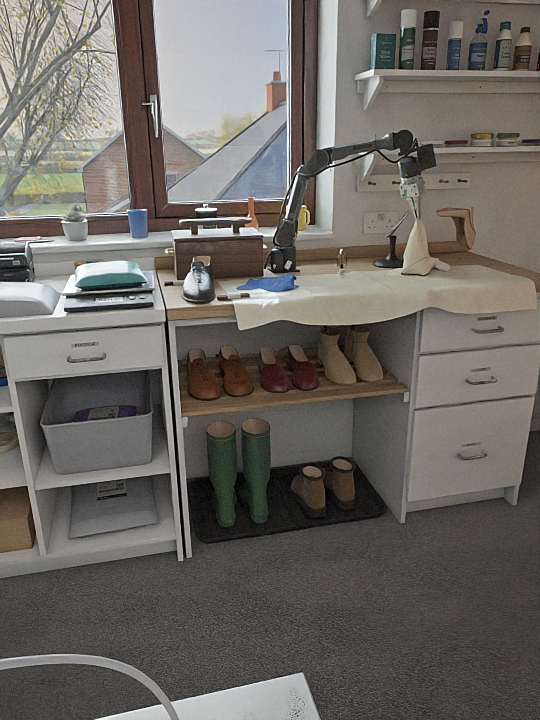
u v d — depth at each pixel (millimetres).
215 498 2228
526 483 2417
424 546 2049
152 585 1885
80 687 1533
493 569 1934
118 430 1818
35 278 2050
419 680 1539
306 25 2213
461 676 1548
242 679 1549
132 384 2209
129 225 2189
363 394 1958
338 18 2033
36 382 1982
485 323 1934
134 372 2199
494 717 1437
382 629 1702
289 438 2536
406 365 1997
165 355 1730
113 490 2085
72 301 1629
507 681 1532
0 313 1577
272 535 2118
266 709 462
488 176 2361
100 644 1665
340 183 2233
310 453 2587
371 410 2350
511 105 2281
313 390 2008
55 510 2097
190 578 1914
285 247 2065
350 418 2572
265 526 2154
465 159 2291
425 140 2251
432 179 2291
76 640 1679
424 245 2038
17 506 1915
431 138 2254
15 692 1522
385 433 2232
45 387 2148
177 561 1993
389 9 2060
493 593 1831
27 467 1752
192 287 1717
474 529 2135
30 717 1454
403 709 1460
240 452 2504
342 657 1611
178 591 1858
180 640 1674
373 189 2250
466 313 1803
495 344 1972
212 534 2122
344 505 2225
